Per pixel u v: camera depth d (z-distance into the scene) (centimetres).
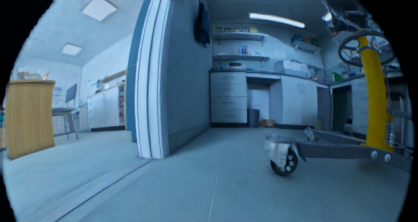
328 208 13.4
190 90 84.0
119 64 221.4
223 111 174.4
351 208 10.0
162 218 17.0
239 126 181.1
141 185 26.8
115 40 199.2
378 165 16.3
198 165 41.0
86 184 21.9
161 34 36.9
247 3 127.8
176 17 45.2
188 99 80.6
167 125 52.7
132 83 72.2
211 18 186.2
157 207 19.6
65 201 12.7
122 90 187.3
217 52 212.7
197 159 47.0
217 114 176.7
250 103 221.4
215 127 187.5
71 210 11.4
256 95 216.2
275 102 185.9
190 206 20.7
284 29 169.3
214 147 65.3
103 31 143.4
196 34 88.3
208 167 39.3
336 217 10.4
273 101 194.9
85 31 108.2
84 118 210.6
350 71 94.3
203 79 129.2
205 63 138.6
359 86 64.0
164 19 35.3
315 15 90.4
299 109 152.6
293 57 184.1
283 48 184.0
